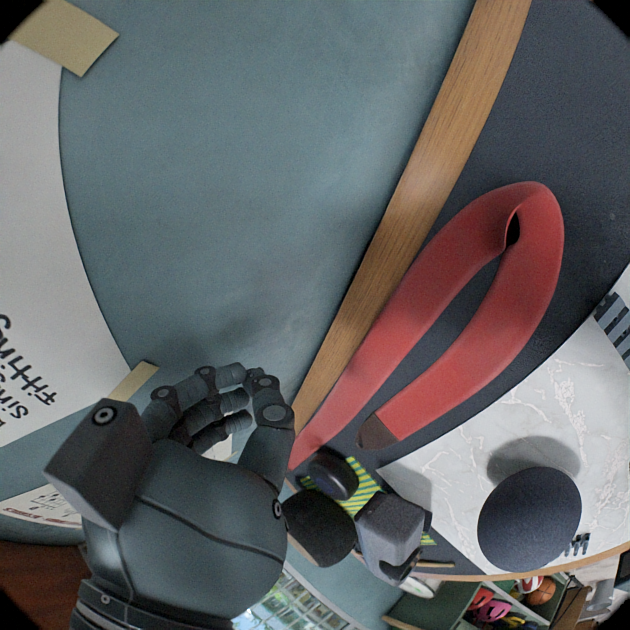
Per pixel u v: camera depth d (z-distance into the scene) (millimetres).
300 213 154
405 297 214
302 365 363
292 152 116
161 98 57
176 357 164
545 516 85
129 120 55
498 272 148
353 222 200
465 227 156
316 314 276
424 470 252
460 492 218
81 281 80
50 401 92
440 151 149
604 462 89
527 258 127
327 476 346
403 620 591
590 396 105
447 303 186
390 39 82
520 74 74
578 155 75
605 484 84
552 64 51
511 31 55
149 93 52
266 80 76
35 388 79
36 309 66
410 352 228
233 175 105
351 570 949
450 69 109
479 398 185
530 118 88
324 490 377
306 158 124
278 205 138
